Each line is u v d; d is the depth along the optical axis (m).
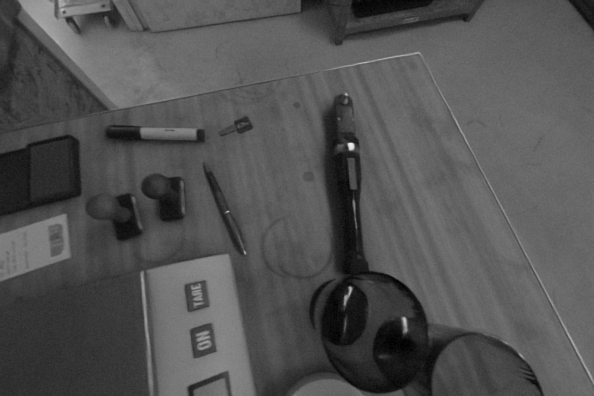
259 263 0.343
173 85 1.513
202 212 0.362
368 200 0.375
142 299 0.268
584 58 1.676
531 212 1.332
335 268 0.344
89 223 0.353
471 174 0.394
